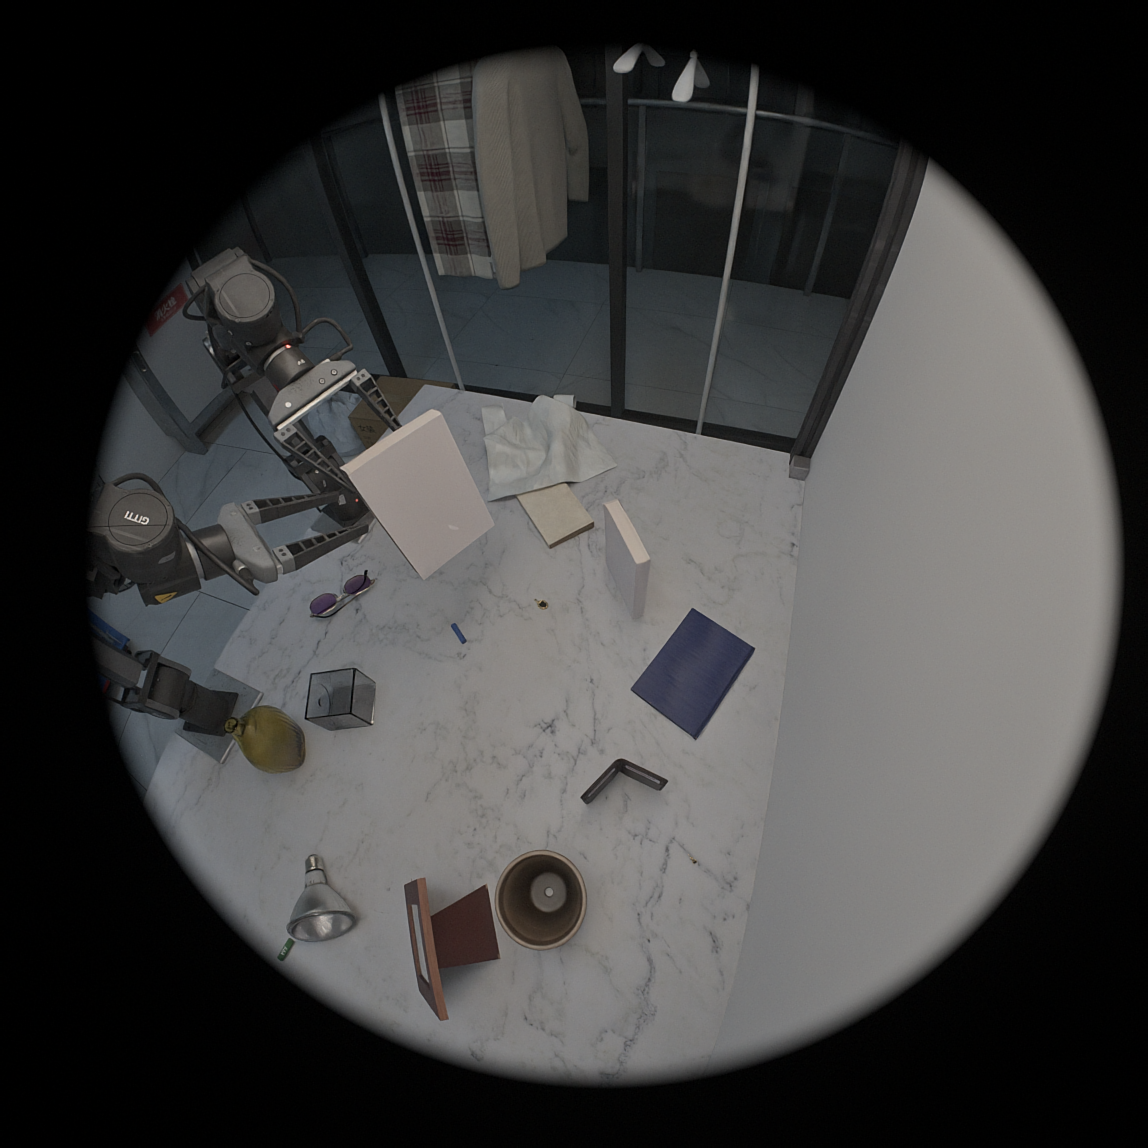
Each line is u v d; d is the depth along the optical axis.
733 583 0.856
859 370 0.732
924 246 0.504
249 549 0.391
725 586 0.853
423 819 0.649
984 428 0.324
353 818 0.647
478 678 0.767
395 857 0.619
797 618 0.776
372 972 0.533
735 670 0.753
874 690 0.420
